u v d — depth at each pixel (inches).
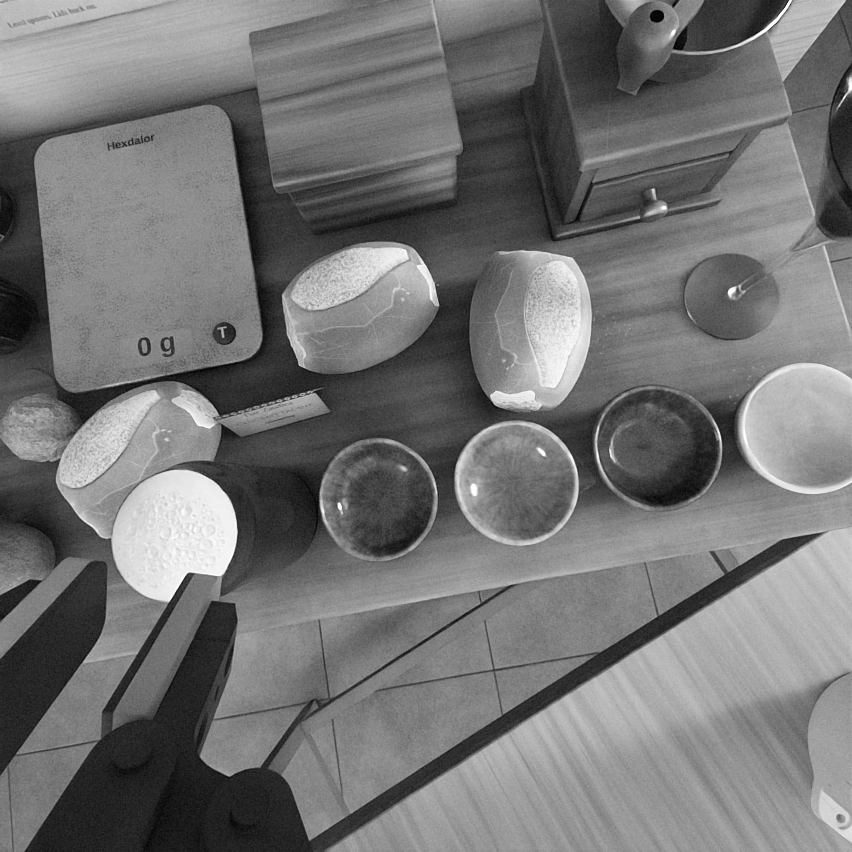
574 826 19.94
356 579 14.95
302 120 13.26
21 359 16.72
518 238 15.92
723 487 14.46
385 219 16.18
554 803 20.10
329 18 13.57
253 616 15.06
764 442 14.09
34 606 3.74
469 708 46.68
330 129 13.16
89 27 14.64
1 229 16.95
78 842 2.49
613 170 13.06
